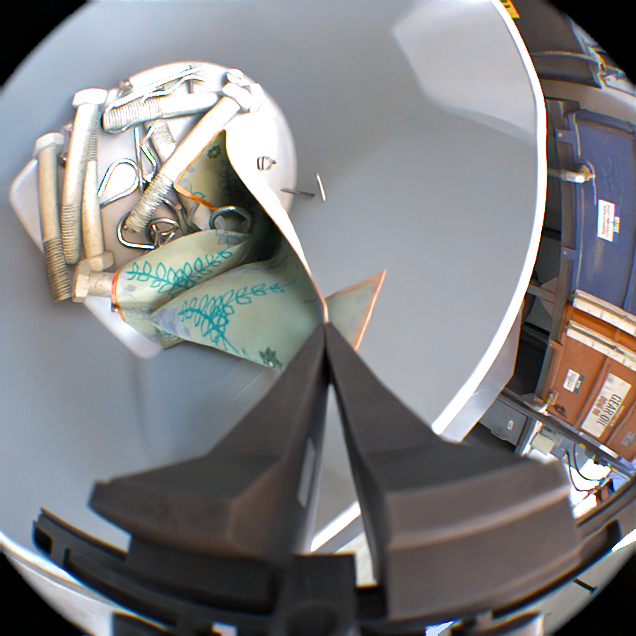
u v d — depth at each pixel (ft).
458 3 0.258
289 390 0.234
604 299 2.643
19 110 0.233
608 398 3.064
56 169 0.524
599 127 1.491
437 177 0.605
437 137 0.563
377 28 0.419
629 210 1.726
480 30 0.302
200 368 0.815
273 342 0.426
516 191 0.464
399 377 0.538
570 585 10.806
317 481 0.262
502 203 0.495
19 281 0.463
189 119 0.768
